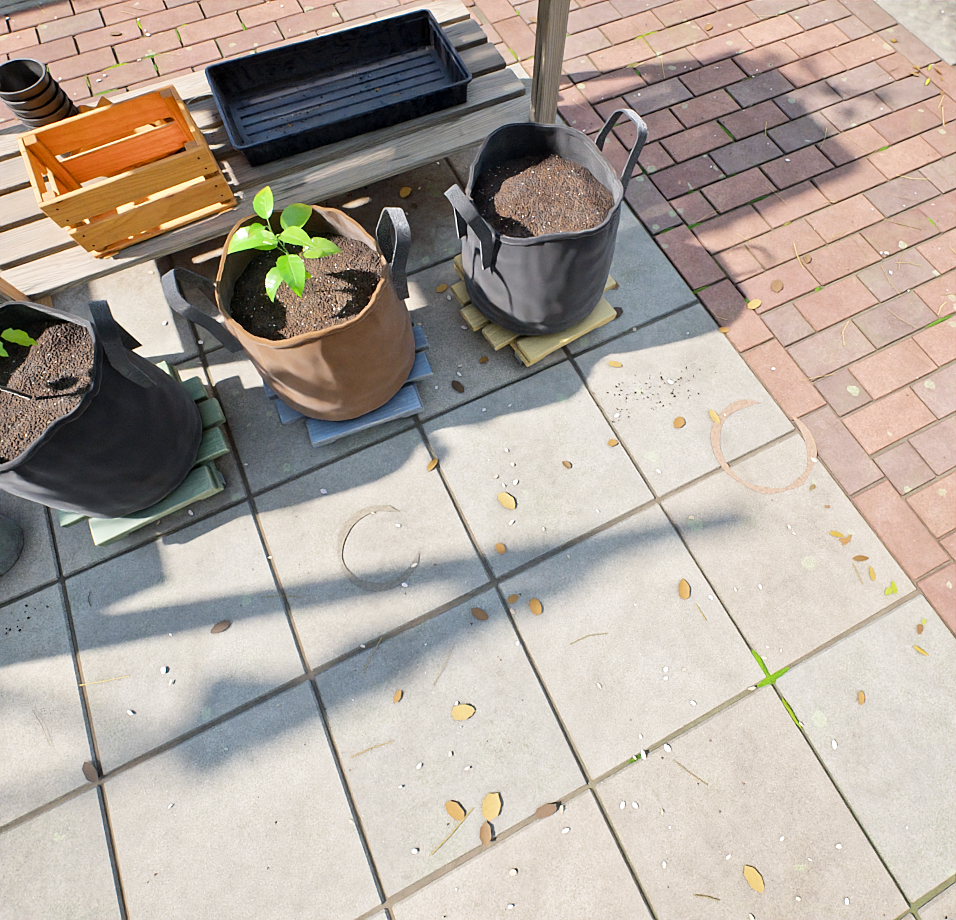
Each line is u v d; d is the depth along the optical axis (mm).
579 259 911
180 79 1192
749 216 1394
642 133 896
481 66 1215
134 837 893
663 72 1589
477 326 1146
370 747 945
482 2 1709
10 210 1051
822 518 1101
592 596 1041
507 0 1722
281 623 1019
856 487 1127
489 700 973
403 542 1077
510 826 903
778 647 1010
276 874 876
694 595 1043
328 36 1160
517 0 1712
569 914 861
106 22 1660
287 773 928
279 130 1131
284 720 958
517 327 1082
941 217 1398
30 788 918
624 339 1255
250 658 996
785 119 1524
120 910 859
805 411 1191
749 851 893
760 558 1070
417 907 862
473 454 1146
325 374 874
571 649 1005
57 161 980
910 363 1237
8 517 1089
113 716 959
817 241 1366
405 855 888
